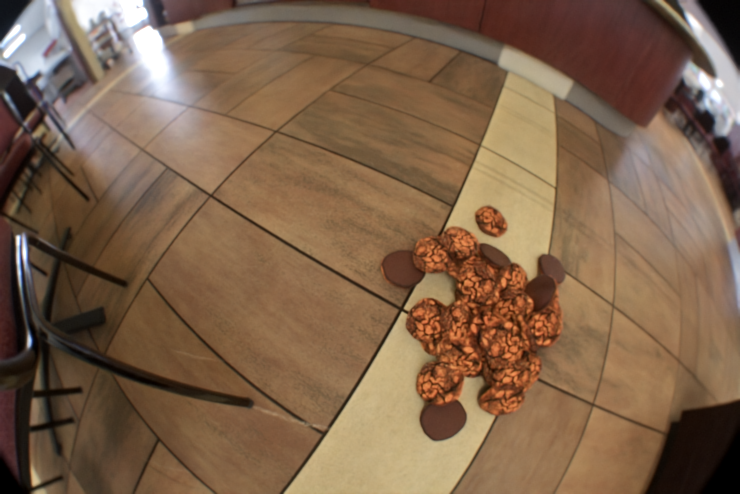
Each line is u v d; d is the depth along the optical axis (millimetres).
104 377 398
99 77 1676
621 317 489
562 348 469
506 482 339
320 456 386
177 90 987
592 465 311
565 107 961
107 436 320
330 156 702
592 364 442
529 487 323
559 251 581
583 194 681
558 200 660
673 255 583
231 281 539
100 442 302
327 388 449
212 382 438
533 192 667
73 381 363
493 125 802
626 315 490
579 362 449
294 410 427
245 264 557
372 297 530
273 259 564
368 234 594
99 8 1944
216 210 623
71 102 1642
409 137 744
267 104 836
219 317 502
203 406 412
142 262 552
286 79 925
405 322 508
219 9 1386
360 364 471
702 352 354
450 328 449
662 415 308
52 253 238
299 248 576
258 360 467
